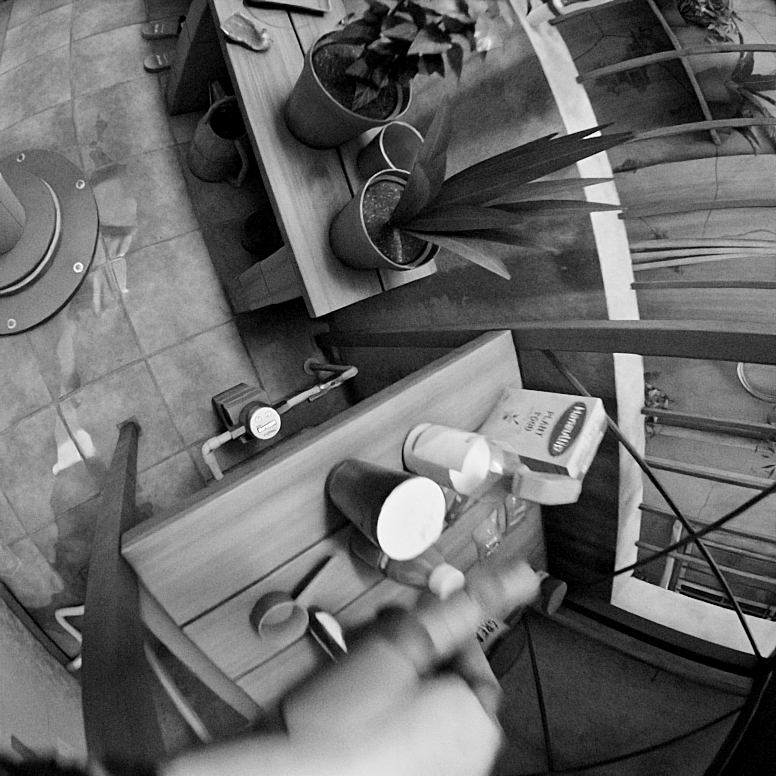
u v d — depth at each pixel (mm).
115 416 940
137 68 786
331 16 554
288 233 586
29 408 788
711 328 353
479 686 90
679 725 392
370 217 532
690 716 394
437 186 385
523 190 397
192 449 1080
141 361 972
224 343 1108
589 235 494
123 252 901
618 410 580
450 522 576
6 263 614
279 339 1208
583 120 467
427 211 459
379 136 554
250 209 1098
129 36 724
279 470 410
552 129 451
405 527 351
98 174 813
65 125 708
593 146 252
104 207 845
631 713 488
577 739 494
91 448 904
